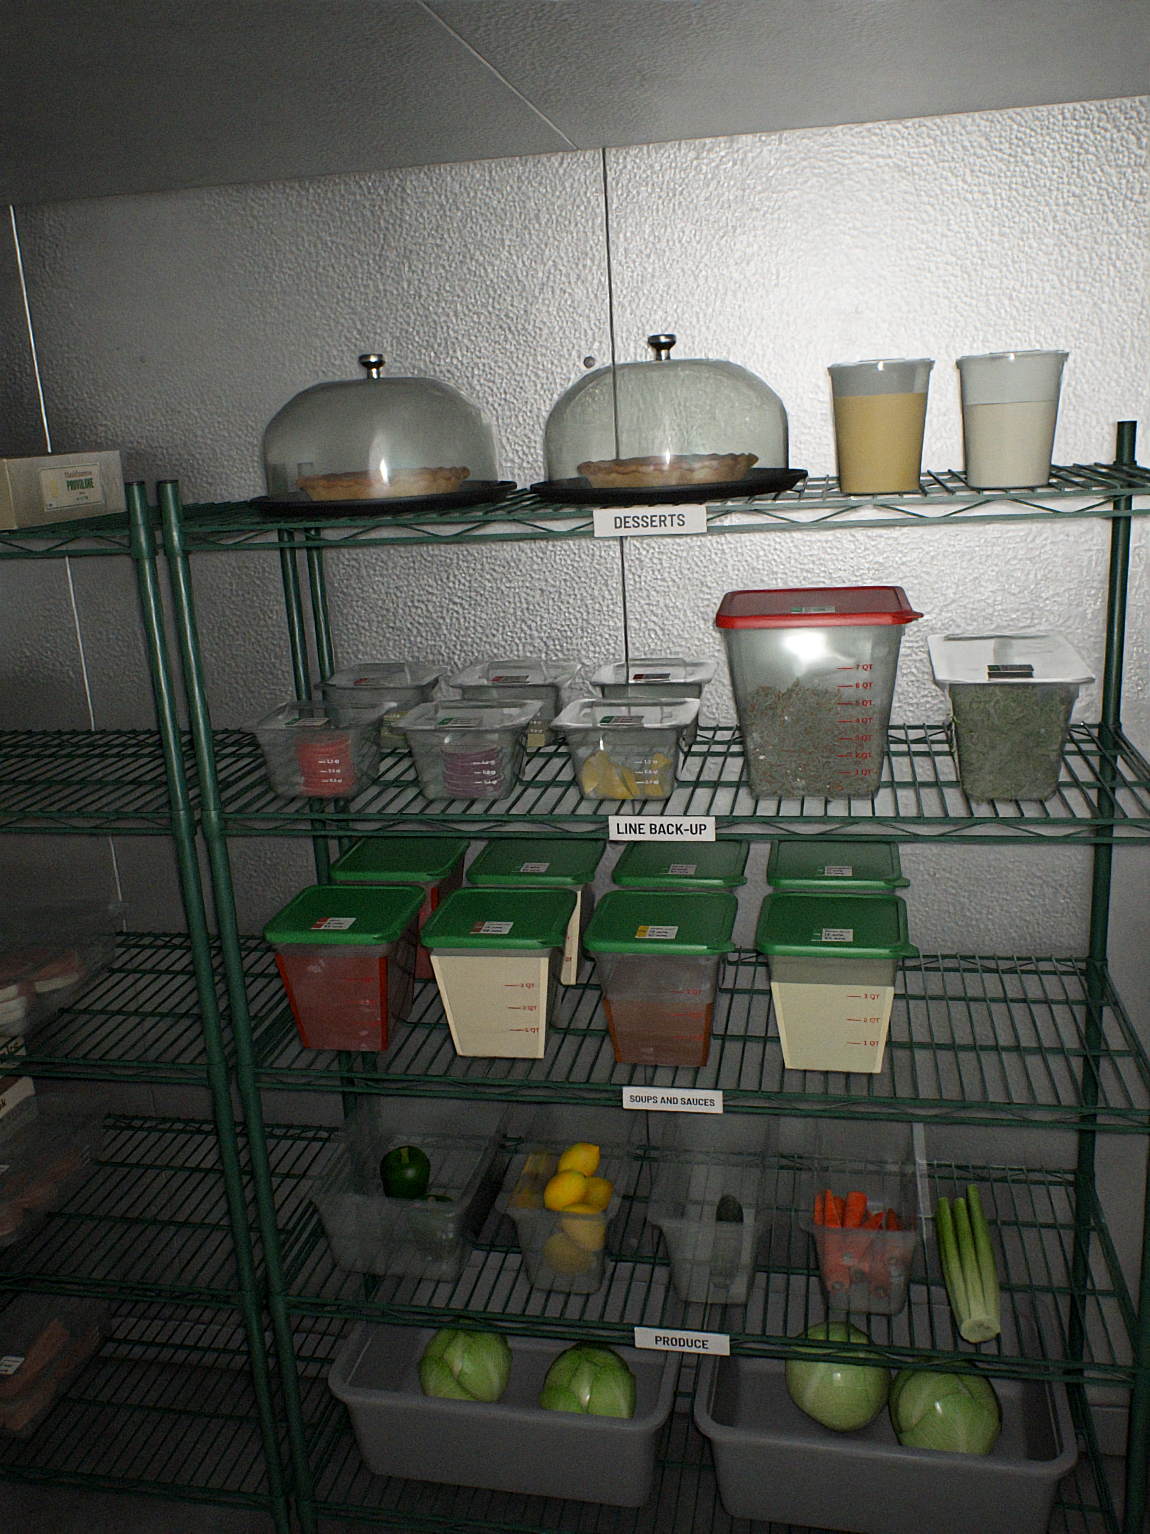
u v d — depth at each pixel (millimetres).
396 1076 1762
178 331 2025
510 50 1312
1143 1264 1634
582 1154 2049
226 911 1743
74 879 2335
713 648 2000
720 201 1826
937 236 1785
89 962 2377
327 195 1926
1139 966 2007
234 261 1979
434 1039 2282
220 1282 2521
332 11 1156
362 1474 2287
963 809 1993
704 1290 2316
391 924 1763
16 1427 2168
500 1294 2288
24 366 2089
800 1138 2198
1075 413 1813
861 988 1639
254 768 1922
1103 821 1488
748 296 1853
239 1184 1868
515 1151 2285
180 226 1980
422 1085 2313
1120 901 1986
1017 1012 2065
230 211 1960
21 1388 2214
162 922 2324
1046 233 1759
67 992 2405
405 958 1856
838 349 1849
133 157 1718
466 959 1727
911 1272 2227
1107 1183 2115
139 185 1914
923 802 2002
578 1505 2197
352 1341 2075
